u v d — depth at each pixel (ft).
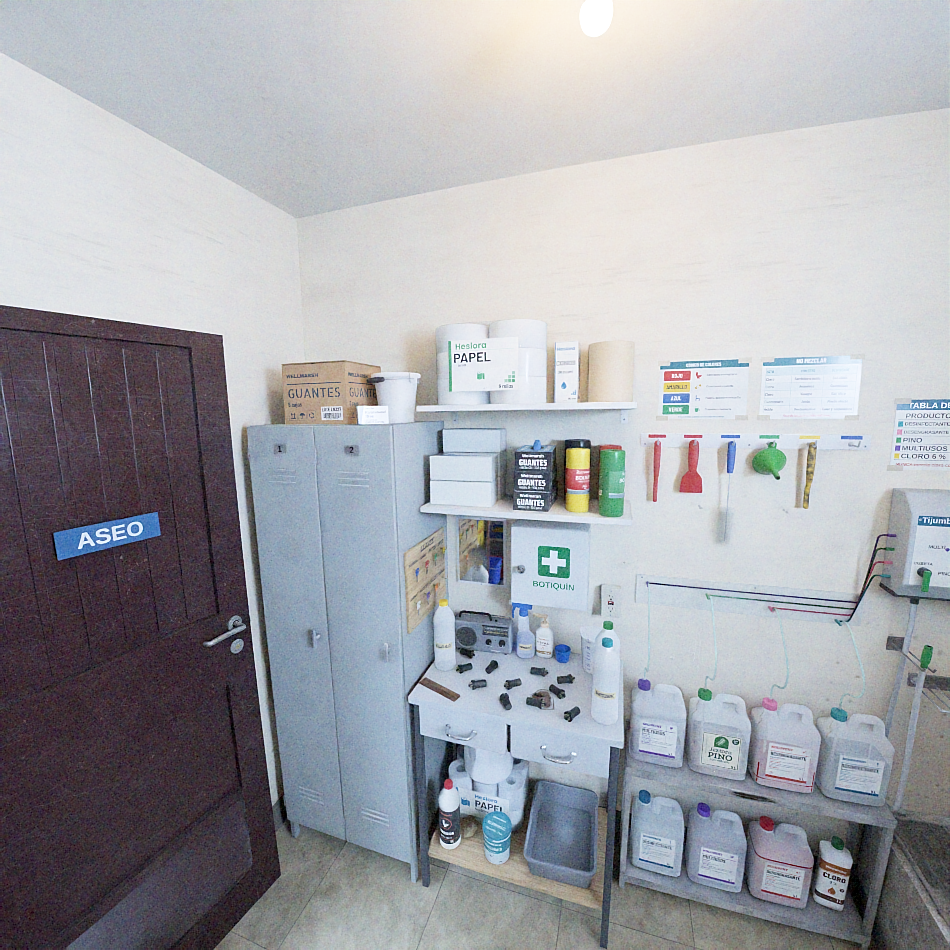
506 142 4.481
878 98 3.739
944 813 4.643
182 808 4.376
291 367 5.169
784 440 4.646
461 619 5.872
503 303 5.422
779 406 4.628
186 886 4.396
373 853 5.813
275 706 5.658
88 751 3.572
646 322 4.934
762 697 5.106
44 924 3.337
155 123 3.991
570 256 5.092
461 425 5.834
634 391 5.082
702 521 5.050
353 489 4.767
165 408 4.075
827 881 4.728
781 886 4.775
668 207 4.696
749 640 5.064
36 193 3.339
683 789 5.578
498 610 6.051
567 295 5.165
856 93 3.688
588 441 5.050
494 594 6.035
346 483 4.785
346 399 5.018
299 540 5.114
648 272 4.853
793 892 4.741
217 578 4.584
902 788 4.250
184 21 2.919
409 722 5.138
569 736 4.360
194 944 4.448
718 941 4.687
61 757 3.402
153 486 4.028
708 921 4.893
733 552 4.989
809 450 4.490
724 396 4.785
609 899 4.561
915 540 4.090
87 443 3.545
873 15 2.896
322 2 2.830
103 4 2.742
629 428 5.160
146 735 4.047
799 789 4.573
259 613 5.773
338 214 5.961
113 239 3.909
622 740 4.205
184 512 4.300
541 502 4.727
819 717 4.935
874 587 4.581
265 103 3.798
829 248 4.290
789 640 4.925
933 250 4.021
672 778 4.885
